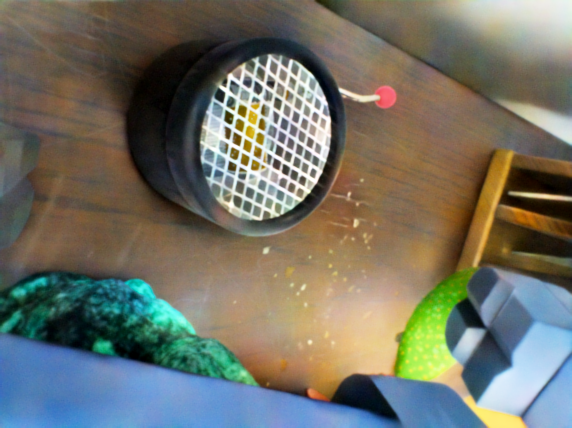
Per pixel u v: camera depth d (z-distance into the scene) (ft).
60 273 0.424
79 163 0.434
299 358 0.689
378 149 0.692
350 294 0.729
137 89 0.441
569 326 0.228
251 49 0.377
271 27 0.529
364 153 0.675
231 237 0.562
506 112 0.904
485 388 0.240
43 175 0.417
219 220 0.399
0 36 0.374
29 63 0.391
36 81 0.397
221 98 0.435
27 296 0.398
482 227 0.887
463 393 1.071
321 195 0.464
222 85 0.429
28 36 0.386
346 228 0.688
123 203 0.469
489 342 0.252
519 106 1.429
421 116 0.738
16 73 0.386
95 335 0.366
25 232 0.418
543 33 0.810
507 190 0.892
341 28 0.594
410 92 0.708
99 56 0.423
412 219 0.787
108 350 0.367
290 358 0.677
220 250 0.556
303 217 0.456
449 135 0.798
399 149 0.723
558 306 0.245
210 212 0.392
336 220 0.670
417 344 0.683
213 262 0.554
